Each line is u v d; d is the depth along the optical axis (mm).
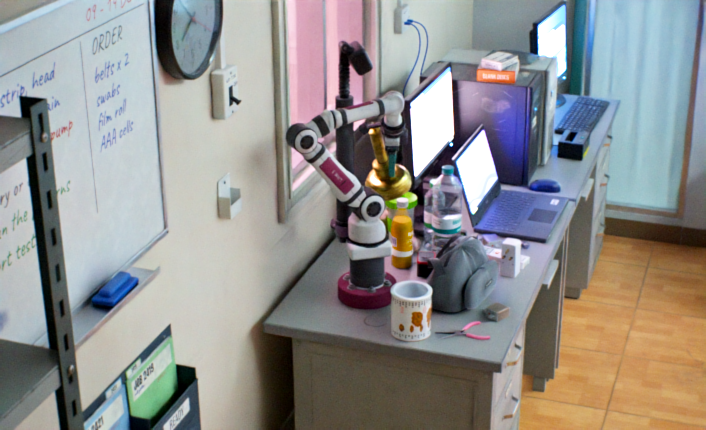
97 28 2387
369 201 3339
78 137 2373
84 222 2436
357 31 4066
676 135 5378
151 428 2835
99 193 2478
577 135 4512
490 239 3774
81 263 2444
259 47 3203
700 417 4217
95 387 2589
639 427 4170
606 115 4912
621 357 4605
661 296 5054
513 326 3327
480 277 3375
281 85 3325
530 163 4216
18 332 2254
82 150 2393
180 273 2921
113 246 2562
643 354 4622
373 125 3368
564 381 4455
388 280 3460
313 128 3201
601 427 4175
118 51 2478
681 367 4529
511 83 4117
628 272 5263
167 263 2847
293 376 3782
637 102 5384
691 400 4319
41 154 1431
